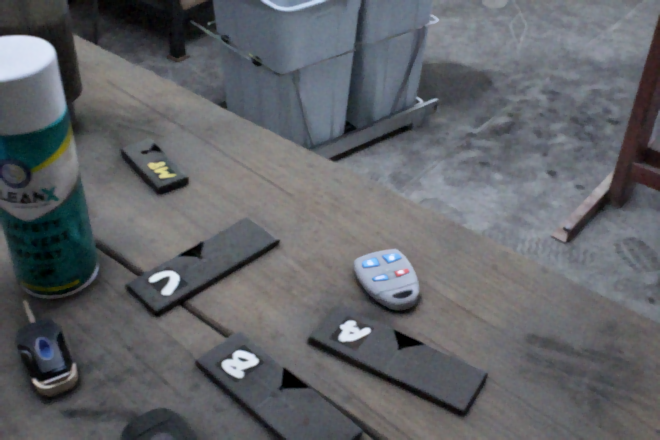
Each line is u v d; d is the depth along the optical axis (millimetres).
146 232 666
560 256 1961
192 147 763
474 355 570
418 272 636
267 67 1989
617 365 565
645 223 2069
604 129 2416
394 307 597
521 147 2328
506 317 599
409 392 543
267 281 624
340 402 535
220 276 622
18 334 557
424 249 657
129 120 798
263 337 579
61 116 531
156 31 2850
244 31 2052
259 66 2060
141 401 531
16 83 491
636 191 2176
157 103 824
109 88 846
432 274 634
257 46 2025
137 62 2670
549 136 2377
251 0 1954
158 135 778
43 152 527
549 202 2128
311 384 546
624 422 527
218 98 2500
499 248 660
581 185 2191
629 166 2030
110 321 587
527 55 2774
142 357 561
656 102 1952
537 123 2432
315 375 552
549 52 2796
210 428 516
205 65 2663
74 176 561
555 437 516
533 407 535
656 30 1815
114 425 516
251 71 2111
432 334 585
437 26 2931
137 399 533
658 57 1843
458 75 2648
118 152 754
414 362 556
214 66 2659
